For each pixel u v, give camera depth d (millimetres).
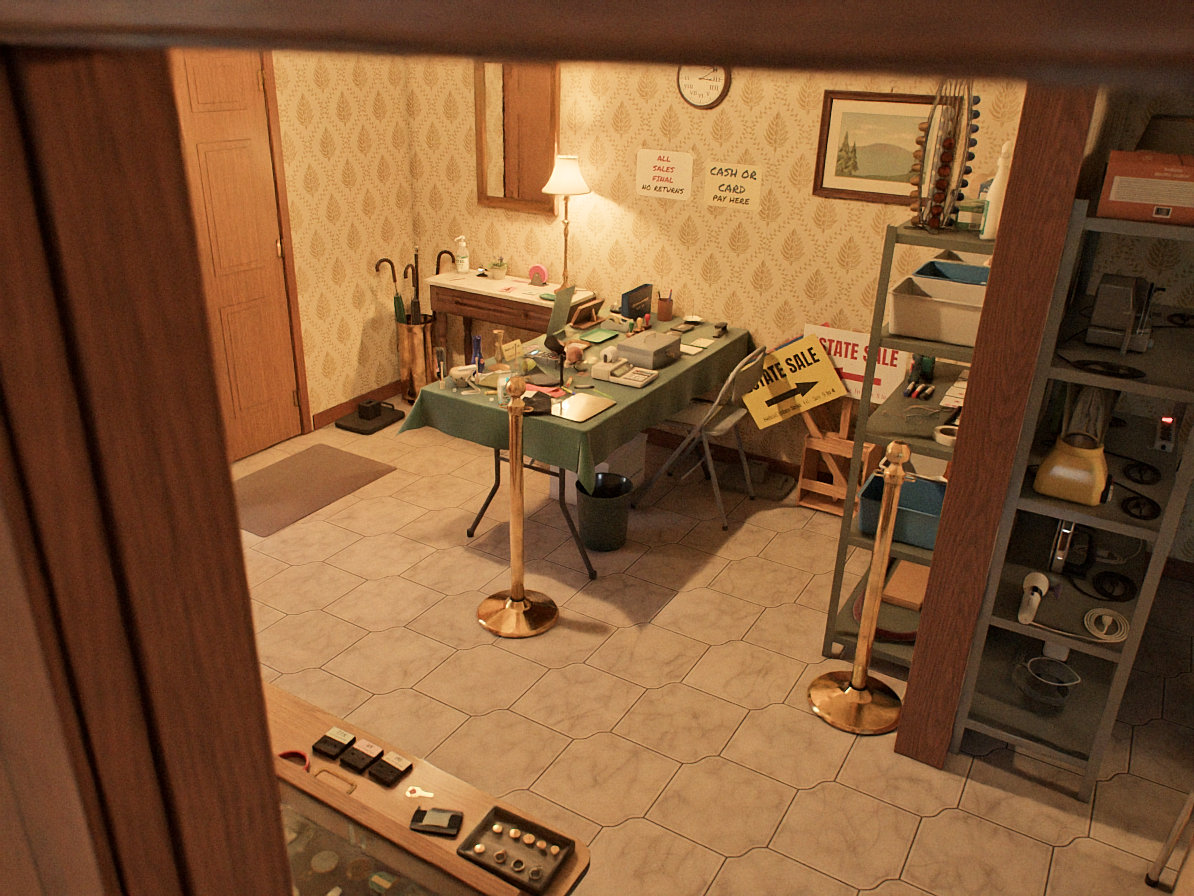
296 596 3635
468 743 2907
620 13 230
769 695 3151
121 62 502
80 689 569
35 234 484
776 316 4444
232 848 715
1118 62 183
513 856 1595
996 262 2281
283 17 288
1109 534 3159
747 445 4762
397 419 5266
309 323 4932
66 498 532
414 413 3690
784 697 3143
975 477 2487
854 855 2541
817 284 4285
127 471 550
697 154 4379
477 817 1679
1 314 479
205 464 610
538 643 3390
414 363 5379
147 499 566
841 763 2863
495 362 3981
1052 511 2508
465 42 259
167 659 607
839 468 4293
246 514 4222
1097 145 2601
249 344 4617
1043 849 2575
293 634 3408
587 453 3318
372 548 3982
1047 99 2111
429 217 5355
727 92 4205
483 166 5010
